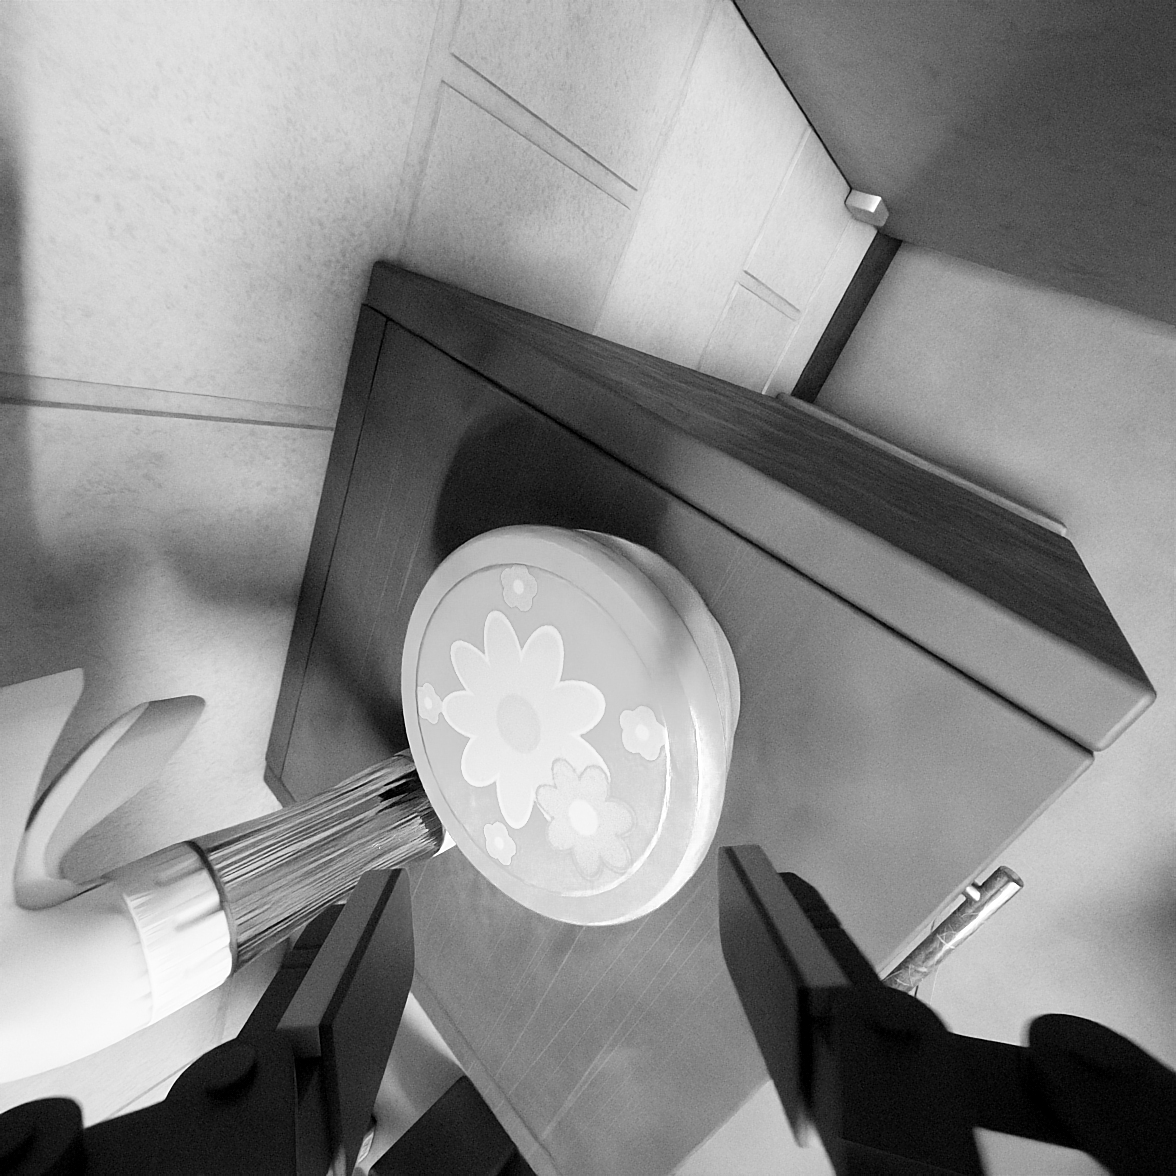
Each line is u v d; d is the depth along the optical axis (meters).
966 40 0.359
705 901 0.267
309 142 0.298
